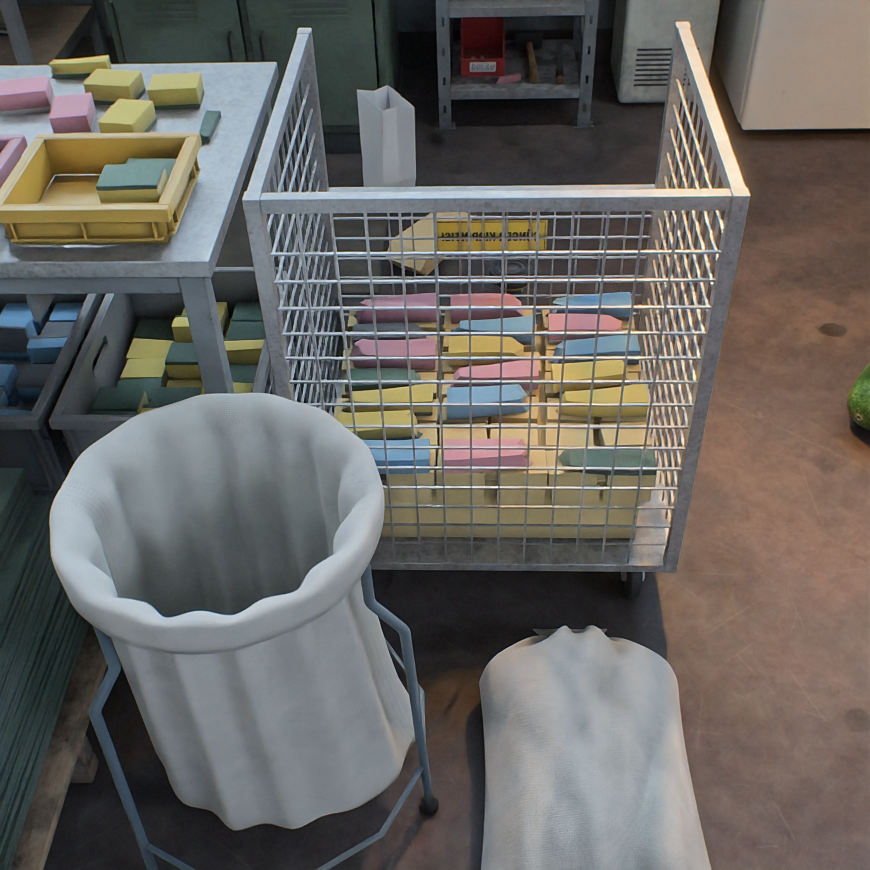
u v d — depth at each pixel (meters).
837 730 1.921
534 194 1.497
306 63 1.982
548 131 3.645
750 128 3.515
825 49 3.324
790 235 3.122
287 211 1.521
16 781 1.691
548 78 3.631
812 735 1.915
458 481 1.958
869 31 3.280
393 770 1.720
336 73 3.374
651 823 1.632
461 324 2.215
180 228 1.628
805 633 2.079
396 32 3.782
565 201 1.494
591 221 3.212
